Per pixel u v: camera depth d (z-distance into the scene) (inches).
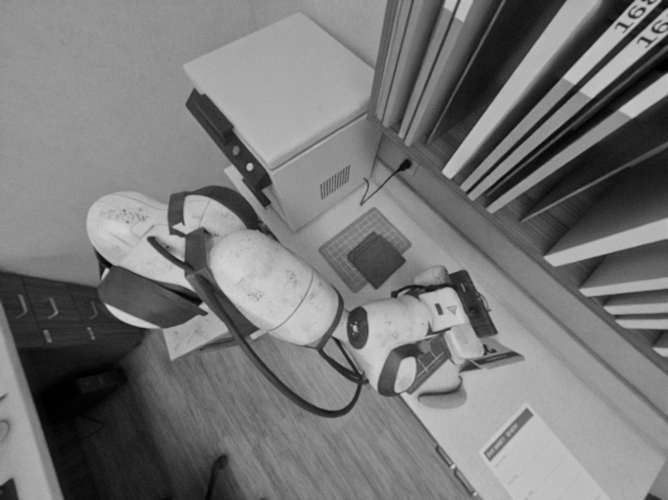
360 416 54.83
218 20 33.91
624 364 22.12
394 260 30.77
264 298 9.36
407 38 10.24
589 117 13.72
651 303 9.26
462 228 27.97
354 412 55.10
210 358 58.98
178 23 31.49
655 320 9.36
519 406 25.52
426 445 53.00
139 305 8.93
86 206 41.41
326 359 12.13
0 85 26.26
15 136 29.81
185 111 40.06
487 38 8.95
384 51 11.67
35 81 27.55
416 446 52.92
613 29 6.11
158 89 35.41
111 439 53.19
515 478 23.37
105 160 37.96
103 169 38.75
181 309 9.72
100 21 27.28
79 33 26.98
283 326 10.15
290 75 21.64
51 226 40.28
